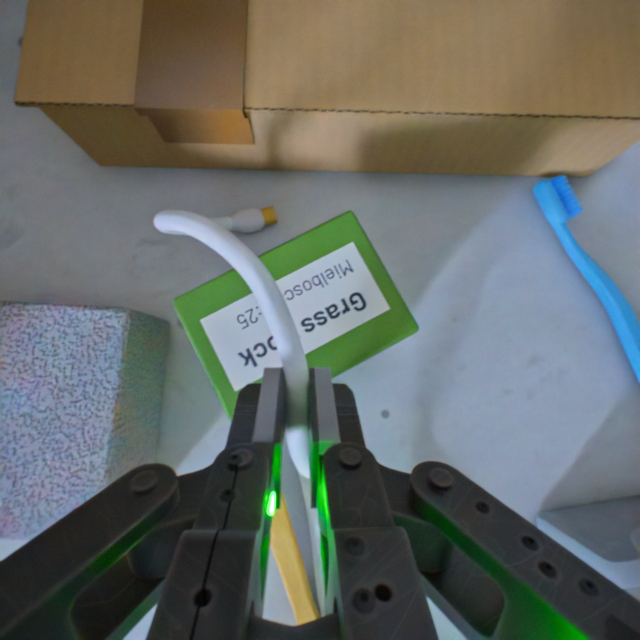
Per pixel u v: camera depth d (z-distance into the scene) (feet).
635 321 0.697
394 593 0.176
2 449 0.526
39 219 0.744
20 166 0.759
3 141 0.766
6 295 0.722
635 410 0.707
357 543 0.195
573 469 0.691
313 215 0.752
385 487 0.273
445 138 0.647
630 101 0.566
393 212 0.756
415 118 0.597
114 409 0.537
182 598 0.171
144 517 0.227
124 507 0.232
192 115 0.565
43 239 0.738
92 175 0.758
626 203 0.765
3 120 0.772
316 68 0.566
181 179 0.759
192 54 0.563
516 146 0.667
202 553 0.191
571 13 0.585
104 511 0.229
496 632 0.220
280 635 0.179
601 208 0.763
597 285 0.717
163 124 0.616
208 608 0.168
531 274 0.741
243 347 0.467
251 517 0.229
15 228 0.741
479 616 0.241
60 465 0.524
